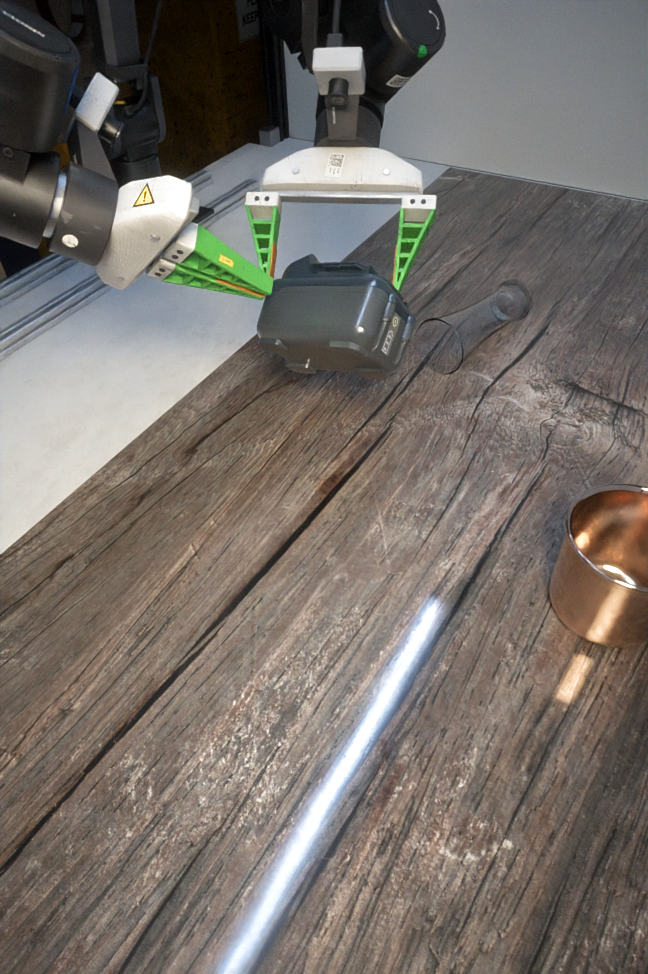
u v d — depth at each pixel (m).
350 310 0.474
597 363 0.696
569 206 0.964
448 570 0.516
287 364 0.561
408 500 0.569
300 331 0.496
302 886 0.368
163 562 0.532
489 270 0.842
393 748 0.420
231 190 1.008
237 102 1.988
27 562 0.537
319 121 0.539
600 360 0.699
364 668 0.460
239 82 1.964
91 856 0.383
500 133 1.022
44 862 0.382
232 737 0.429
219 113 1.978
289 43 0.541
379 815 0.393
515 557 0.522
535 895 0.361
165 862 0.379
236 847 0.383
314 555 0.531
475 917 0.355
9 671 0.469
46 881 0.375
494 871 0.370
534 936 0.348
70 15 1.921
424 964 0.341
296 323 0.498
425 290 0.813
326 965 0.343
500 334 0.740
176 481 0.596
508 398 0.661
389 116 1.097
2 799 0.407
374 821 0.390
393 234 0.923
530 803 0.394
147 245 0.412
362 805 0.397
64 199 0.384
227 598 0.505
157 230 0.393
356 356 0.488
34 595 0.514
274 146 1.190
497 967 0.339
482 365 0.701
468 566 0.518
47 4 1.747
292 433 0.636
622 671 0.451
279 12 0.531
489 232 0.916
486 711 0.435
